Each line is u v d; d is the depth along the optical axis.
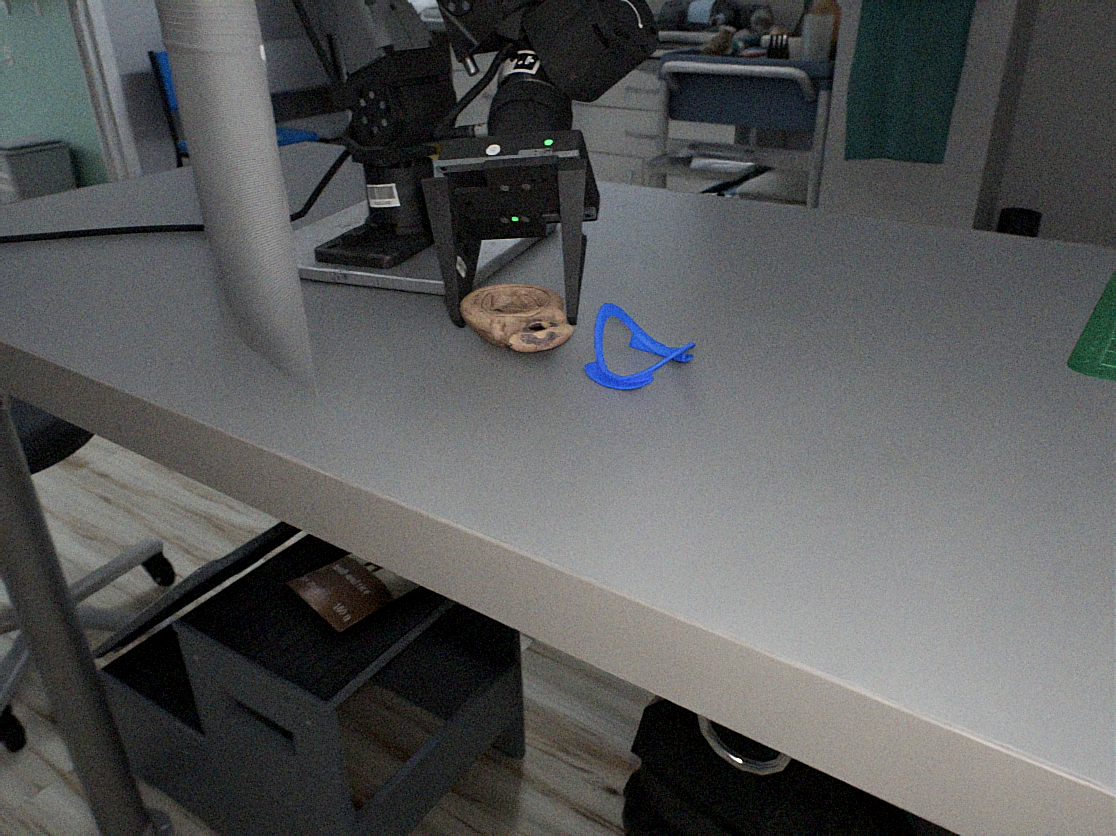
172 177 1.102
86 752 1.113
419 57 0.717
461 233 0.619
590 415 0.512
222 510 1.982
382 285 0.710
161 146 3.544
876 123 1.686
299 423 0.508
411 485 0.446
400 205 0.765
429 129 0.736
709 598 0.364
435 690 1.398
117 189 1.048
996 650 0.335
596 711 1.437
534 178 0.586
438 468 0.461
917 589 0.367
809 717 0.335
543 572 0.390
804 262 0.759
